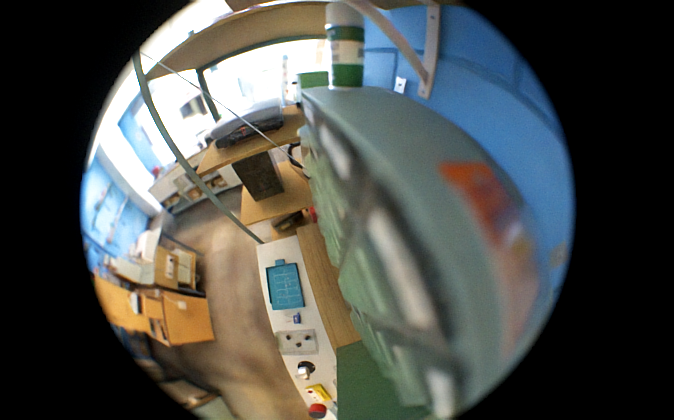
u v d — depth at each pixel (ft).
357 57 0.367
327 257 1.632
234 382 1.524
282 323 1.385
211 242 5.022
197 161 4.437
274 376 2.133
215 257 4.637
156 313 1.020
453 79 0.251
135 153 3.475
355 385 0.343
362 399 0.208
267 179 1.933
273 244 2.028
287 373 2.281
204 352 2.058
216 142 1.112
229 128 1.055
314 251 1.679
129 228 3.050
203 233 5.275
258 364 2.365
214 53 0.548
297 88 1.270
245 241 5.077
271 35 0.701
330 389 0.767
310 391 0.698
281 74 6.116
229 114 1.229
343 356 0.779
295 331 1.328
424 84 0.383
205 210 6.062
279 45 4.337
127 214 2.980
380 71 0.606
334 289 1.417
